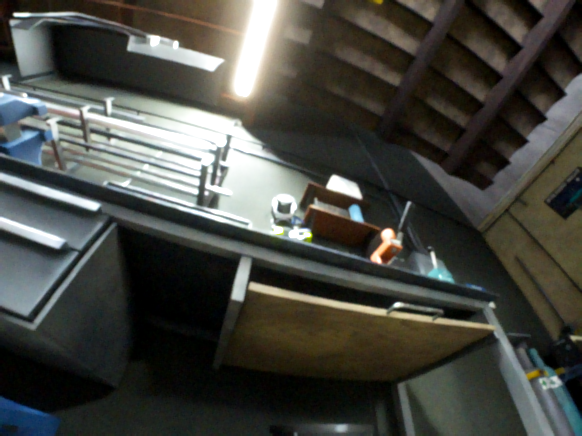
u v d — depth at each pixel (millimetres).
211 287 678
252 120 2780
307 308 479
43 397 533
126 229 529
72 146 1467
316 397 894
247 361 760
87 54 2239
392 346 639
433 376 1136
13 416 289
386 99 5133
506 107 4836
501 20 3566
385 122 5165
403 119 5429
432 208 3133
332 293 673
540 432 386
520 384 483
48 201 399
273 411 801
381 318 510
